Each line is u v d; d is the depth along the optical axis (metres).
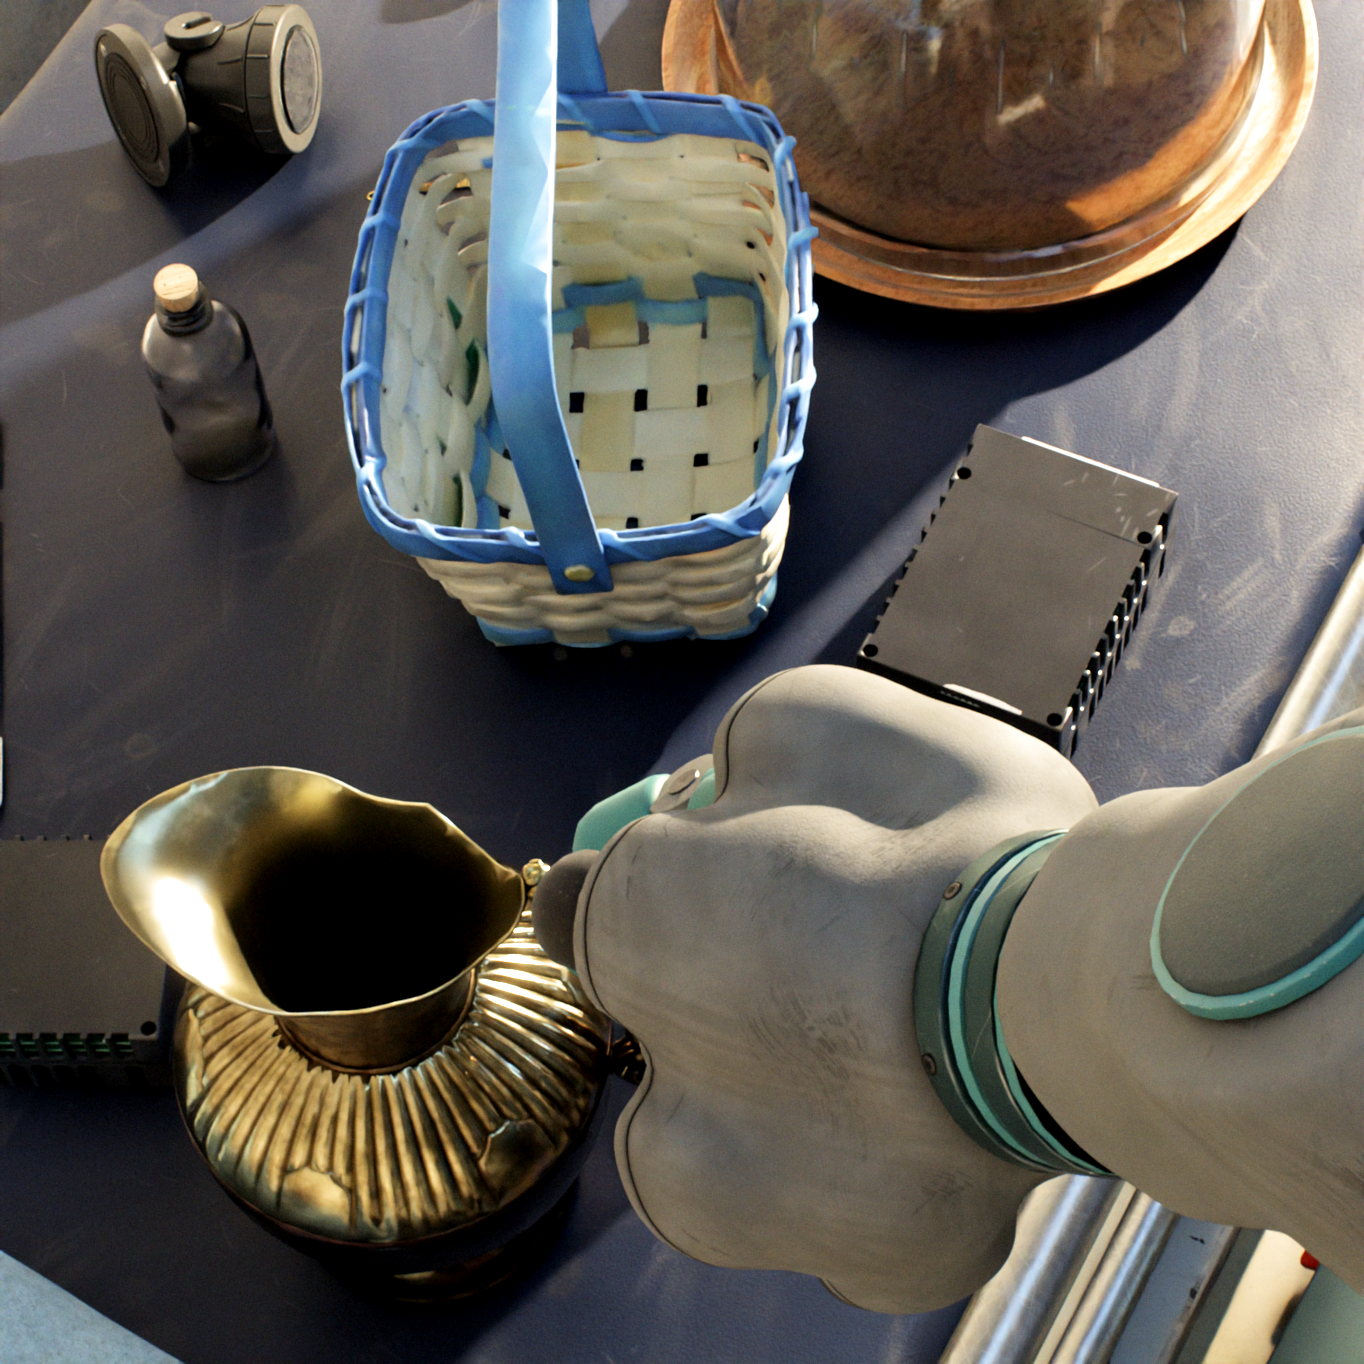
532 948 1.072
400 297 1.267
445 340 1.289
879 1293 0.662
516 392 1.081
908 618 1.241
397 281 1.265
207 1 1.459
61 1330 1.083
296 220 1.398
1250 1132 0.514
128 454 1.345
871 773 0.651
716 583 1.214
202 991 1.079
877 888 0.626
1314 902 0.513
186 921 1.007
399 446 1.244
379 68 1.433
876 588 1.293
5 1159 1.201
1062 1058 0.568
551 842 1.248
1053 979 0.566
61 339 1.376
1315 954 0.508
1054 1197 0.930
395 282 1.263
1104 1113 0.569
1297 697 1.002
